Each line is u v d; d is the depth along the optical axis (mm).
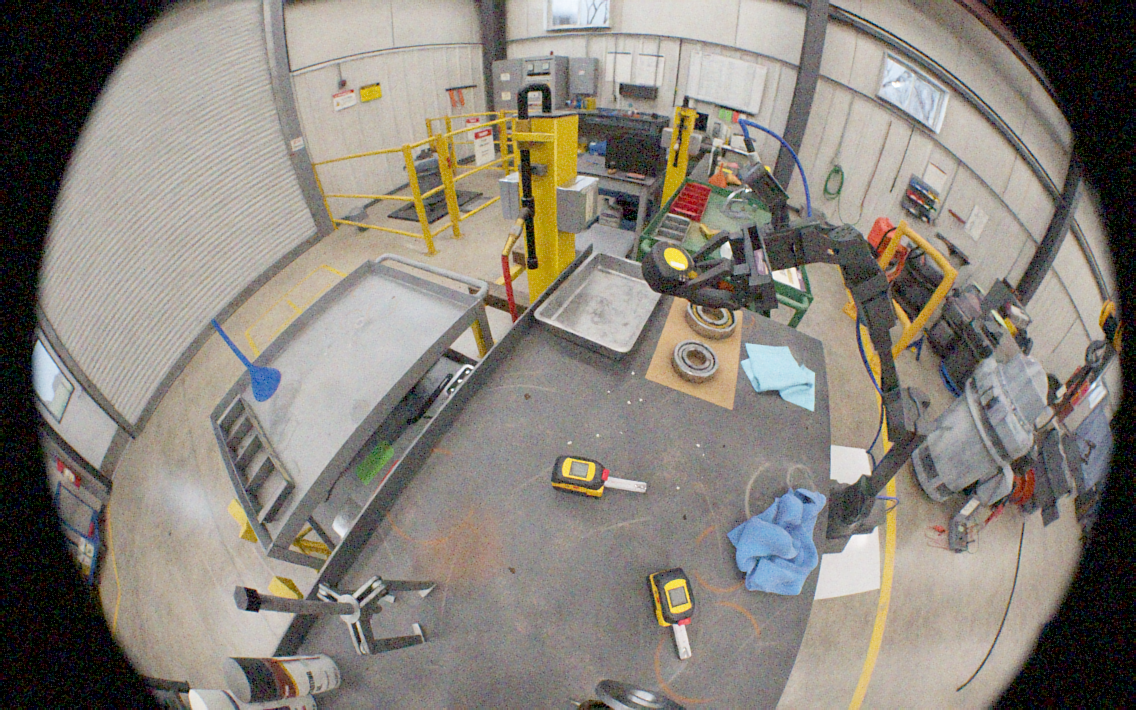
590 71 3621
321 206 2822
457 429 520
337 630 253
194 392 1376
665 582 309
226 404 537
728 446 505
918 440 252
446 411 502
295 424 560
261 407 575
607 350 616
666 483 465
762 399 571
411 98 3230
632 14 2818
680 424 537
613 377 605
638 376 608
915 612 567
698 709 213
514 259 1747
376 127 3023
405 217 3105
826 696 465
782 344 679
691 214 1152
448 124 3630
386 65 2508
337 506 715
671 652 285
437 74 3326
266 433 528
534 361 627
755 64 2609
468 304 835
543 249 723
